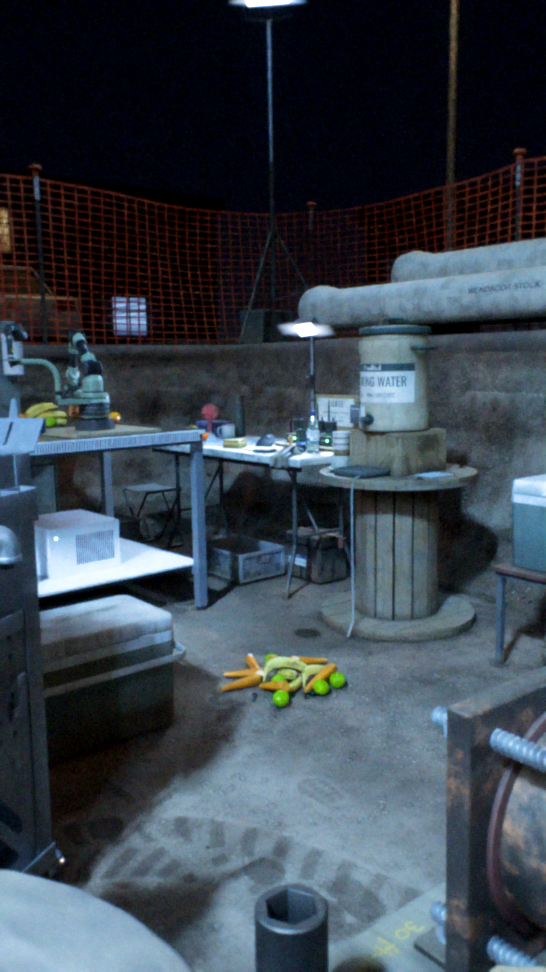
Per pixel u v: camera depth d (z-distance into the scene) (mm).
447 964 463
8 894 85
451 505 4650
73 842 2141
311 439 4189
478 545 4412
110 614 2783
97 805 2316
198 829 2188
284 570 4714
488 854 451
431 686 3105
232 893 1927
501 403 4521
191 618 3969
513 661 3350
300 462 4010
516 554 3241
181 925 1824
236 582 4570
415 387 3640
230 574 4607
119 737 2697
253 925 1819
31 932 78
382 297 5525
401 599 3745
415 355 3616
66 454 3536
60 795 2374
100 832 2184
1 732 1719
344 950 504
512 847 448
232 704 2972
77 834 2176
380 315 5575
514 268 5286
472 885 448
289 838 2141
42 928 79
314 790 2375
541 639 3605
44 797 1862
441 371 4818
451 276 5209
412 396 3639
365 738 2690
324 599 4247
